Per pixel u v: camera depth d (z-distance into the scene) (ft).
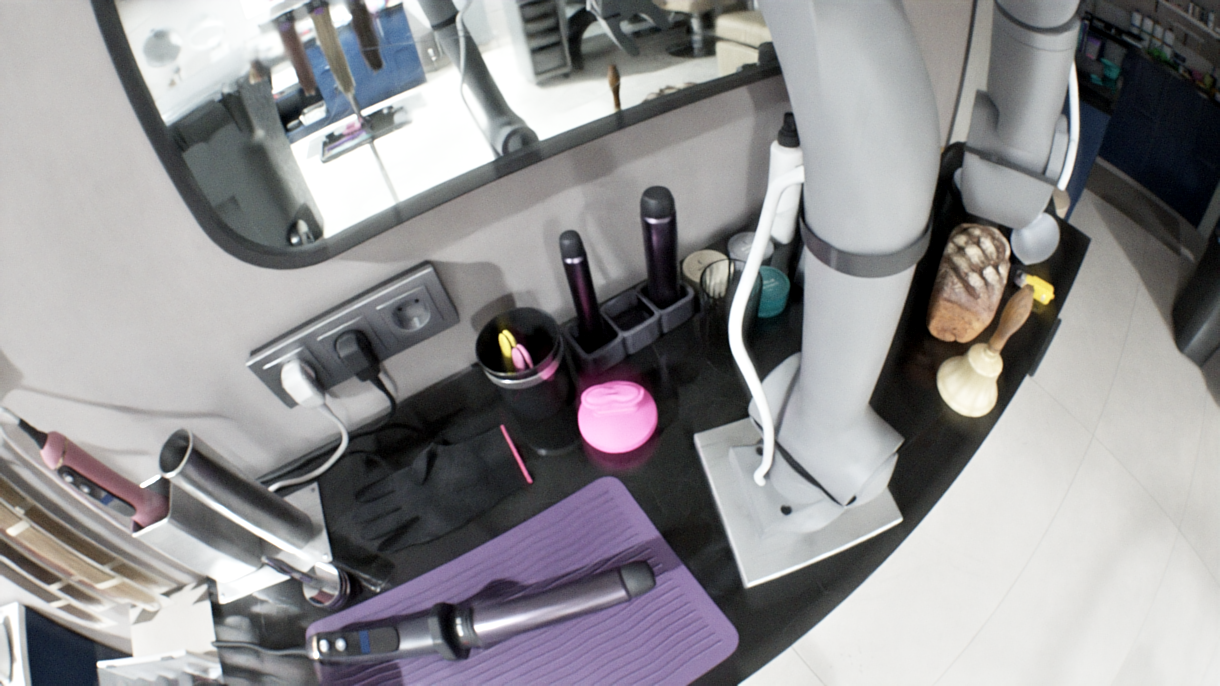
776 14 0.322
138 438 1.134
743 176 2.097
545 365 1.424
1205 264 2.606
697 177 1.945
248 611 1.065
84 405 0.933
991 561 2.591
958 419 1.297
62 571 0.877
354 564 1.238
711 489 1.314
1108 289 4.158
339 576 1.145
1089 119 3.285
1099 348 3.623
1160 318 3.482
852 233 0.425
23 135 0.509
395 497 1.417
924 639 2.339
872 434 0.863
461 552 1.268
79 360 0.877
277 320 1.299
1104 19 5.544
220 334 1.196
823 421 0.815
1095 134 3.280
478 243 1.573
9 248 0.575
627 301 1.837
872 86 0.316
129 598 1.115
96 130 0.684
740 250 1.960
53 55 0.492
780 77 1.864
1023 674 1.704
